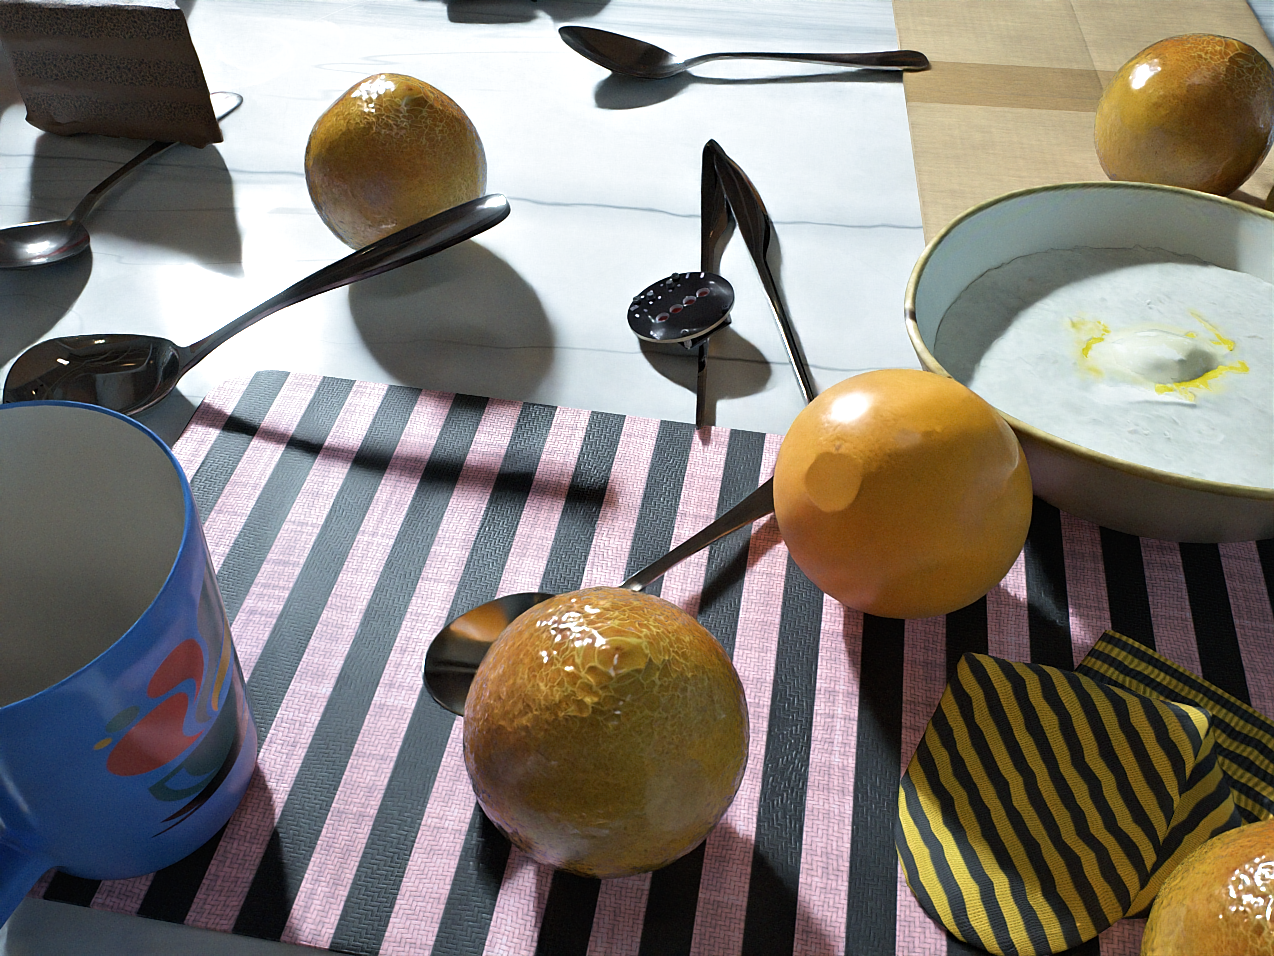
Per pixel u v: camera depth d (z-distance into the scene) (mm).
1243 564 434
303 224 572
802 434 378
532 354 510
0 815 295
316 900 341
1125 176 562
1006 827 353
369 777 368
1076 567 431
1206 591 425
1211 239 506
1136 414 433
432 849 352
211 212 578
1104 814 354
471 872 348
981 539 363
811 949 334
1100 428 428
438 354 509
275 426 474
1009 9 734
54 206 579
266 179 599
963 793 363
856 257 562
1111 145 560
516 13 728
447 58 688
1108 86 566
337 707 385
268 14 722
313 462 461
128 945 333
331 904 340
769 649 404
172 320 521
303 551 430
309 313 526
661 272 551
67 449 317
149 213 576
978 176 604
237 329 476
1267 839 287
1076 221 511
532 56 691
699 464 464
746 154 623
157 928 337
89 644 364
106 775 290
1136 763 362
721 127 641
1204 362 453
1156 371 448
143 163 595
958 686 381
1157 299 483
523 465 462
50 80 597
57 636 357
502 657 319
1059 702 373
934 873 346
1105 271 498
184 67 573
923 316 457
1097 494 401
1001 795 361
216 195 588
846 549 366
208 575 299
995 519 364
